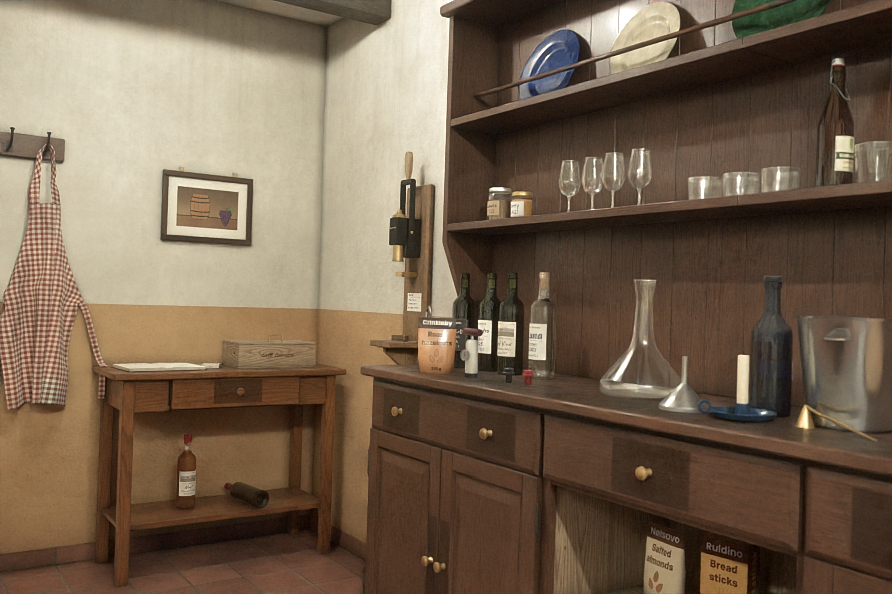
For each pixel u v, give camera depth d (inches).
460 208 107.97
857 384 58.60
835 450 51.81
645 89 85.40
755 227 77.77
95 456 135.15
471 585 83.71
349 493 144.43
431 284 125.16
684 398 67.82
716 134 81.73
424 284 124.99
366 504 139.39
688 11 85.05
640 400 74.53
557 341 99.81
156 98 139.88
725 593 72.34
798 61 74.11
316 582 127.73
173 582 125.69
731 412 66.15
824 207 69.95
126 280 137.53
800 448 53.64
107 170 135.66
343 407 147.25
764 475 56.65
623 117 92.05
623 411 66.66
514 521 78.61
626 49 86.65
